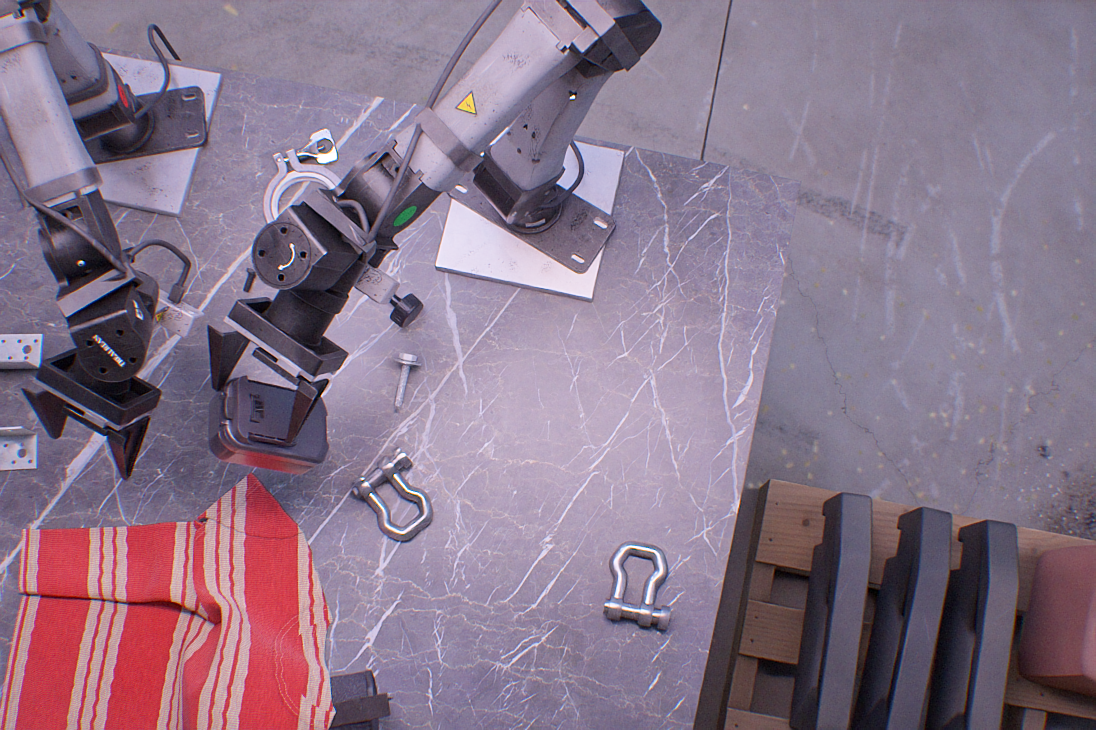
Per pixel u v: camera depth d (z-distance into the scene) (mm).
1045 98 2434
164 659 1403
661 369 1460
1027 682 2095
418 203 1167
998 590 1888
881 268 2372
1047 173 2402
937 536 1937
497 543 1424
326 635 1408
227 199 1515
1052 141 2416
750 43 2471
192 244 1505
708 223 1494
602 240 1468
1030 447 2296
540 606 1409
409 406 1458
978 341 2339
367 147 1524
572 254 1471
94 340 1128
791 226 1491
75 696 1396
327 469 1446
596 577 1414
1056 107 2430
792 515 2163
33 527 1440
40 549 1428
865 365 2335
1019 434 2301
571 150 1502
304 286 1116
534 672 1394
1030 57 2452
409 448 1448
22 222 1517
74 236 1150
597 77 1186
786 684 2222
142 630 1410
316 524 1433
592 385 1458
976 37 2463
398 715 1388
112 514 1441
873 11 2479
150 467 1451
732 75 2458
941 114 2432
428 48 2485
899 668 1870
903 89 2444
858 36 2469
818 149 2423
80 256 1156
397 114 1532
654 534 1422
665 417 1448
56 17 1206
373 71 2478
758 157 2422
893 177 2408
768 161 2420
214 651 1367
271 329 1183
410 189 1135
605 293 1480
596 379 1459
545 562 1419
